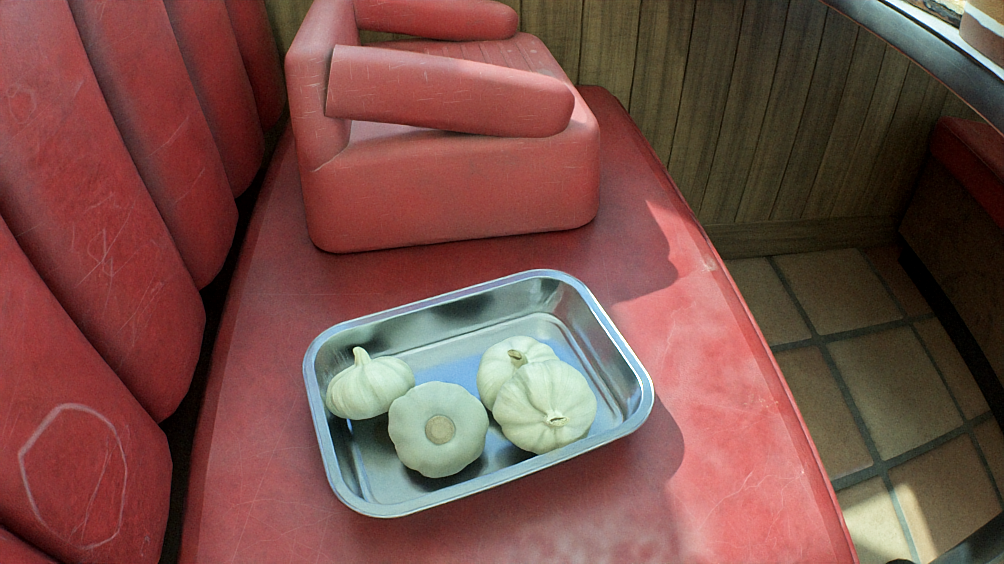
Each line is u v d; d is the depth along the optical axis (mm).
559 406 328
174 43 378
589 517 329
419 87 412
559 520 328
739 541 306
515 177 480
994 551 389
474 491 306
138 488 264
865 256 1202
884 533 683
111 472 240
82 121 253
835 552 288
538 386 330
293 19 720
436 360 422
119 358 299
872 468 785
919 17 249
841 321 1042
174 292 359
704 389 398
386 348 419
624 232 531
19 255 203
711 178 1023
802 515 313
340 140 442
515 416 332
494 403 348
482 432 344
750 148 979
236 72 510
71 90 240
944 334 993
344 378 351
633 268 495
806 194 1077
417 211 487
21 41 187
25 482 173
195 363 385
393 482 348
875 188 1085
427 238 507
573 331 439
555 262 501
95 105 269
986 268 807
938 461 762
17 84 190
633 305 462
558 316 451
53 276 243
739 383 400
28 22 189
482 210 496
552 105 442
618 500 336
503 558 310
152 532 268
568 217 515
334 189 459
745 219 1110
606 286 479
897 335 1003
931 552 632
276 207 568
